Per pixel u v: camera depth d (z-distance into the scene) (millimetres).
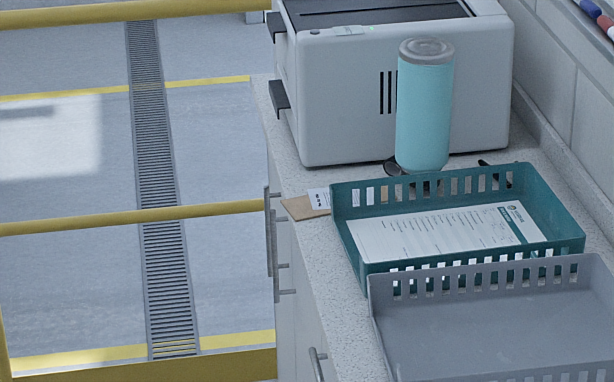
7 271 4800
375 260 1913
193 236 5005
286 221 2415
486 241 1956
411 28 2103
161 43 6871
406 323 1763
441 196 2062
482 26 2114
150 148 5717
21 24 2596
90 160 5624
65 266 4823
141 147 5721
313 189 2121
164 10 2632
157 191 5340
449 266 1780
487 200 2075
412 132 2027
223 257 4857
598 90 1988
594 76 1996
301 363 2390
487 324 1757
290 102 2271
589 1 1859
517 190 2083
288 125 2358
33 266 4828
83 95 6267
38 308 4568
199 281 4707
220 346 4332
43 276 4762
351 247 1951
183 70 6525
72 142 5792
